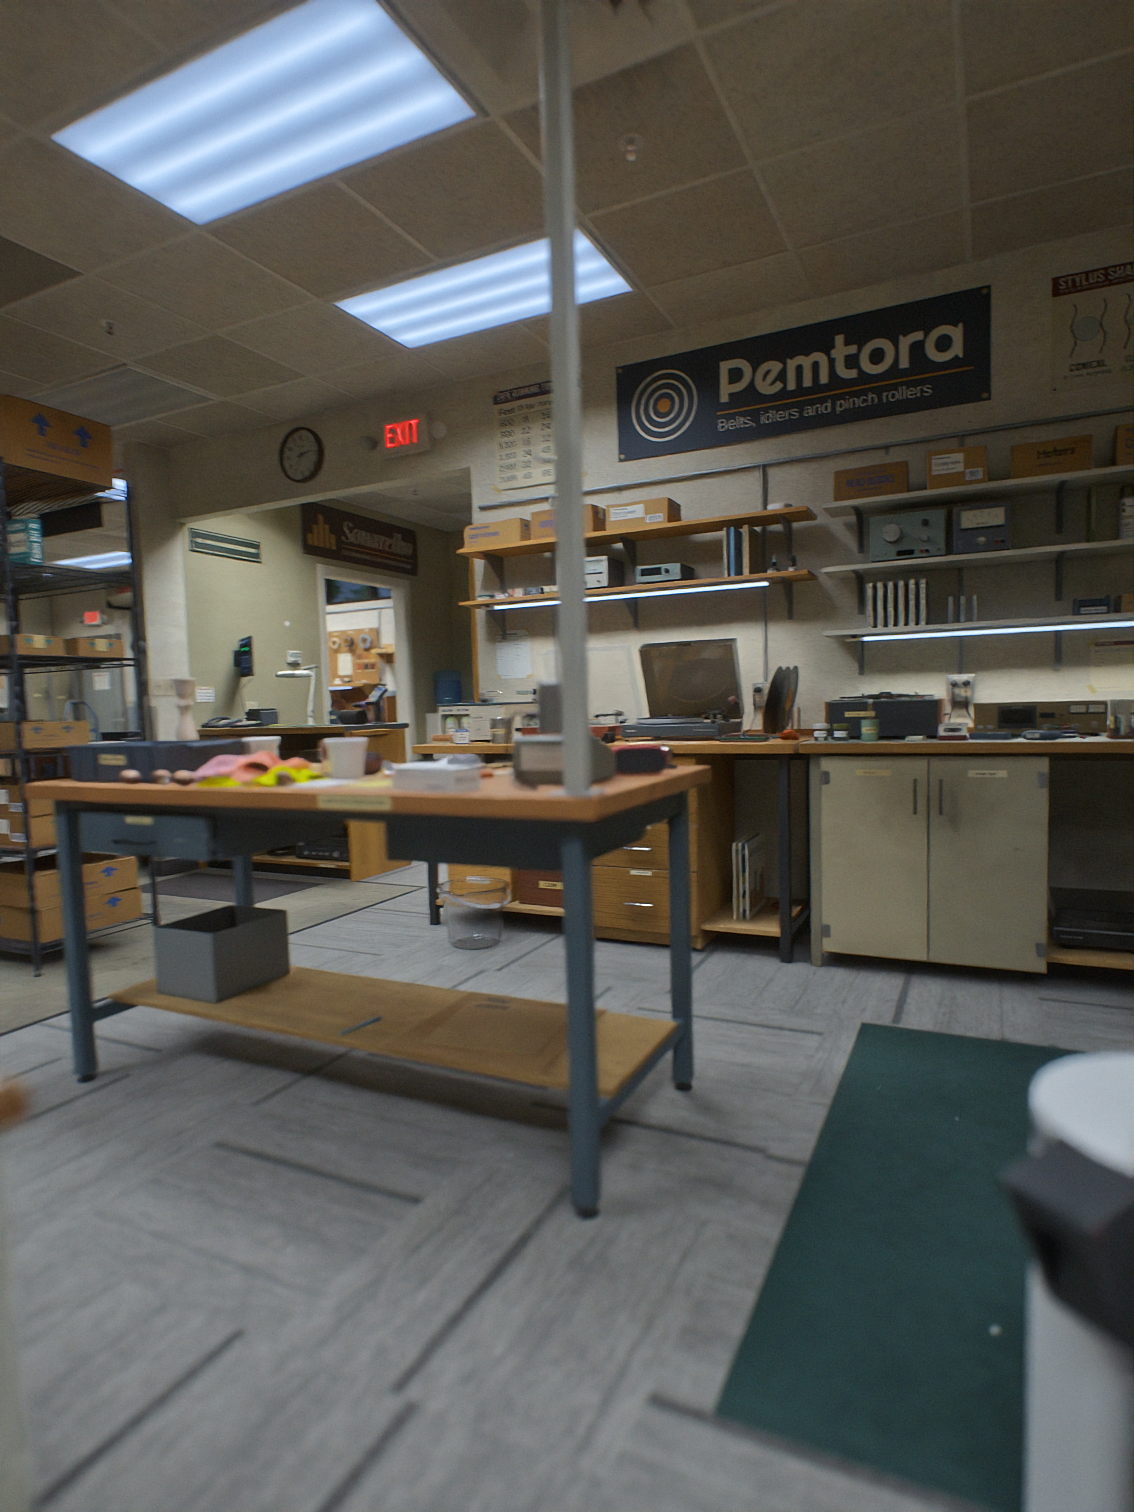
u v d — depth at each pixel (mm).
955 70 2342
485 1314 1451
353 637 8956
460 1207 1765
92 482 3675
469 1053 2002
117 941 3936
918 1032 2593
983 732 3144
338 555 6945
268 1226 1718
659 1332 1397
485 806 1681
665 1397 1265
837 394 3657
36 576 3685
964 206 3006
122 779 2189
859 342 3604
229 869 5670
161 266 3250
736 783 4000
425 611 8036
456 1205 1772
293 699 6515
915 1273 1515
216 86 2312
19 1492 704
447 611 8363
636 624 4128
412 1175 1892
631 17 2150
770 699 3632
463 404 4496
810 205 2978
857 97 2440
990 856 2947
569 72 1559
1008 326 3363
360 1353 1371
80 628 10963
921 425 3531
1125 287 3181
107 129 2466
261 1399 1283
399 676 7824
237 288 3439
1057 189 2920
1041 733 2896
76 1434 1228
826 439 3702
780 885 3301
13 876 3529
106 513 7174
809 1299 1458
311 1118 2170
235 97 2356
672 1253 1597
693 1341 1375
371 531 7318
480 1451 1183
